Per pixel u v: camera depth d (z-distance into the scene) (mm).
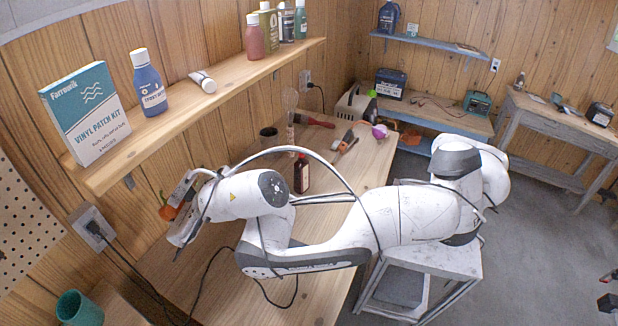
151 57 528
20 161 314
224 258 672
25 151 320
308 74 1315
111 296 503
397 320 1237
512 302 1202
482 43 1670
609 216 1566
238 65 703
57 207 403
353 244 396
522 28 1421
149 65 427
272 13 711
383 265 865
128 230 602
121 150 392
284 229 482
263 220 475
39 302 370
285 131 1155
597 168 1597
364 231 397
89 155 360
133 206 604
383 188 432
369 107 1450
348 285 608
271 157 984
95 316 425
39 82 313
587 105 1407
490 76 1793
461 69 1893
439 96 2143
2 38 225
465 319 1183
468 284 761
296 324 535
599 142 1233
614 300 691
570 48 1272
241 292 597
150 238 686
